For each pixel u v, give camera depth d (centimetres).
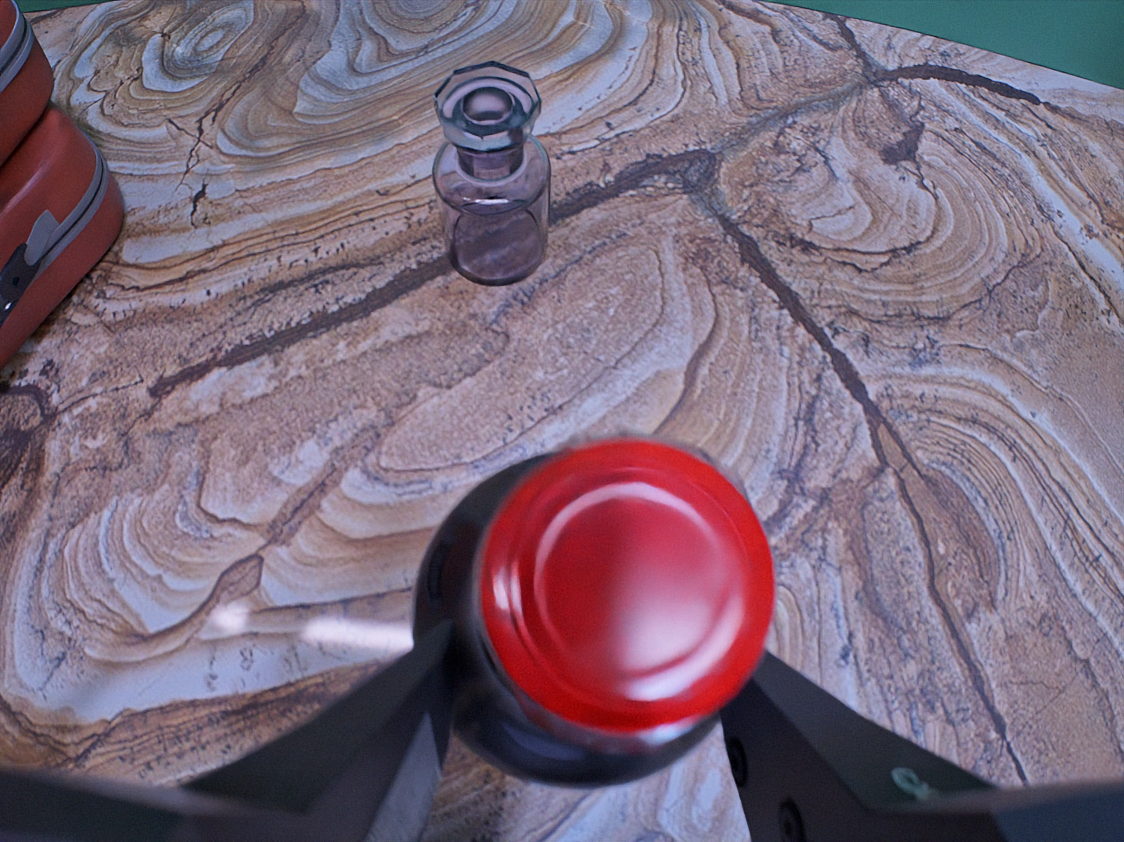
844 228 35.8
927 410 32.3
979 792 6.0
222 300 33.1
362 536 29.4
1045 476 31.3
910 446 31.6
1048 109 40.7
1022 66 42.1
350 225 34.7
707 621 7.4
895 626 28.7
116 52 39.5
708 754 26.8
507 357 32.5
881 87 39.8
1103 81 42.1
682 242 35.0
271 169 35.9
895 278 34.8
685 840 25.5
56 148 27.3
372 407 31.4
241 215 34.8
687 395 32.1
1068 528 30.4
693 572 7.6
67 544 28.5
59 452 30.0
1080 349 34.0
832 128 38.2
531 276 34.0
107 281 33.3
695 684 7.2
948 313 34.3
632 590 7.5
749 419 31.8
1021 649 28.3
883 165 37.5
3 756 24.8
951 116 39.4
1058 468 31.5
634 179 36.2
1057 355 33.8
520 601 7.4
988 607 29.0
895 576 29.5
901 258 35.3
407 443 30.9
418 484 30.3
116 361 31.8
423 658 10.4
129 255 33.9
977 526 30.4
